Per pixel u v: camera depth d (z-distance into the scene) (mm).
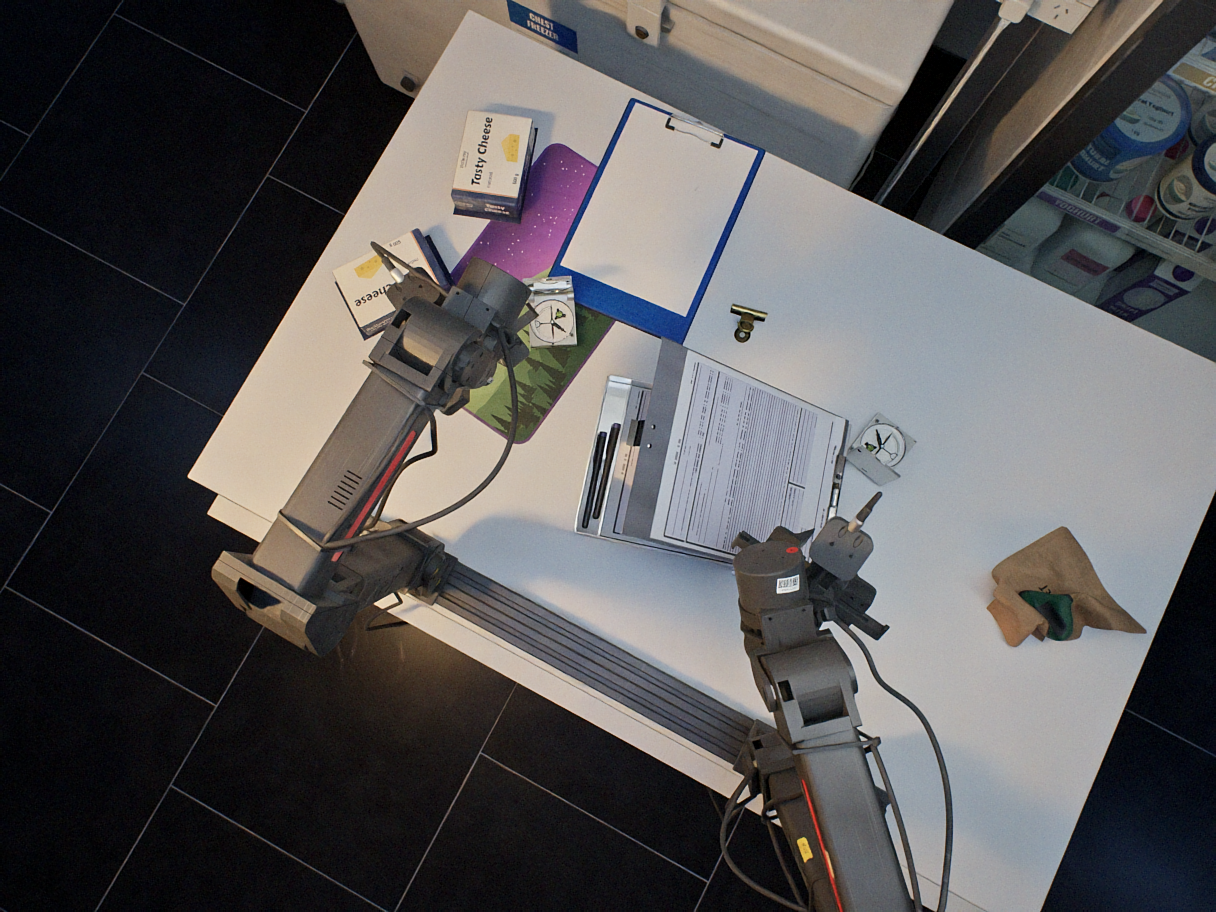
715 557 947
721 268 1162
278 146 2140
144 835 1885
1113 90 996
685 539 916
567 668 1050
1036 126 1202
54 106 2162
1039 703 1068
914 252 1163
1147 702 1912
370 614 1956
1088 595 1040
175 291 2083
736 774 1088
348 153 2136
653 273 1155
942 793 1052
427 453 711
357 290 1118
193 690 1933
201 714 1925
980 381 1134
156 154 2139
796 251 1165
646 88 1551
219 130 2148
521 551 1103
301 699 1928
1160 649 1930
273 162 2134
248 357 2055
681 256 1159
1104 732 1062
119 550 1985
